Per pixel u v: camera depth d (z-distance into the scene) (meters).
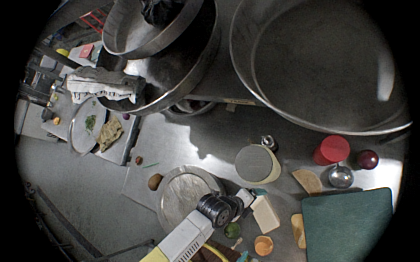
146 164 1.005
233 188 0.777
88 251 2.181
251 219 0.714
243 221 0.725
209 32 0.552
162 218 0.702
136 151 1.061
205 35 0.556
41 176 3.220
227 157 0.823
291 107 0.394
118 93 0.542
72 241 2.358
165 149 0.977
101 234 2.134
